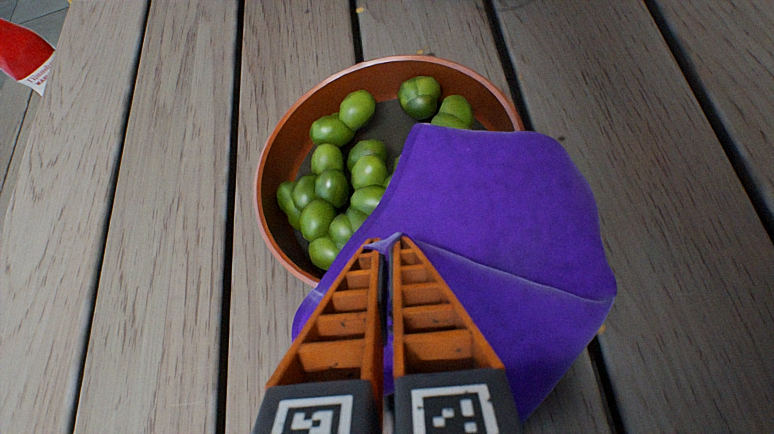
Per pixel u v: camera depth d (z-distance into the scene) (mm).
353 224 188
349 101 217
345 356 100
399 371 90
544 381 163
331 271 170
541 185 176
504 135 182
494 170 176
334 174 199
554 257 184
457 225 171
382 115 238
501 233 170
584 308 164
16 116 840
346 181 203
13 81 891
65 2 1842
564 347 161
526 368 162
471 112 206
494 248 170
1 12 1938
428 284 120
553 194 178
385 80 232
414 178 185
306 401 85
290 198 206
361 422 79
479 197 173
